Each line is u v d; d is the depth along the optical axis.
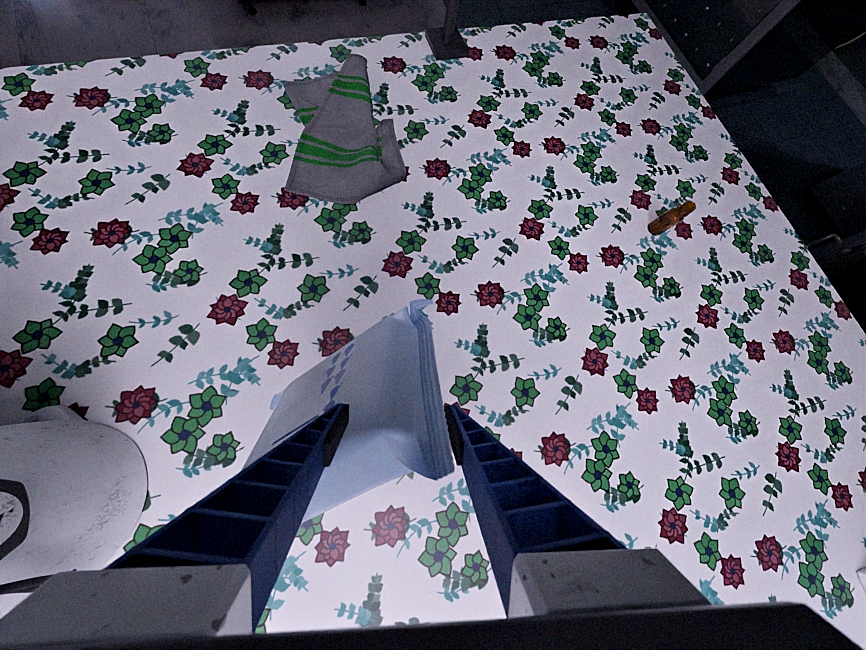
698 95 0.568
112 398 0.302
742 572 0.347
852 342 0.462
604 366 0.390
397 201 0.411
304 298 0.357
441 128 0.456
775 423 0.405
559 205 0.450
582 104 0.515
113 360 0.311
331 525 0.300
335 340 0.349
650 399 0.388
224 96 0.415
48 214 0.340
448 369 0.360
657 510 0.351
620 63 0.559
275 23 1.443
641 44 0.584
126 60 0.407
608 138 0.502
